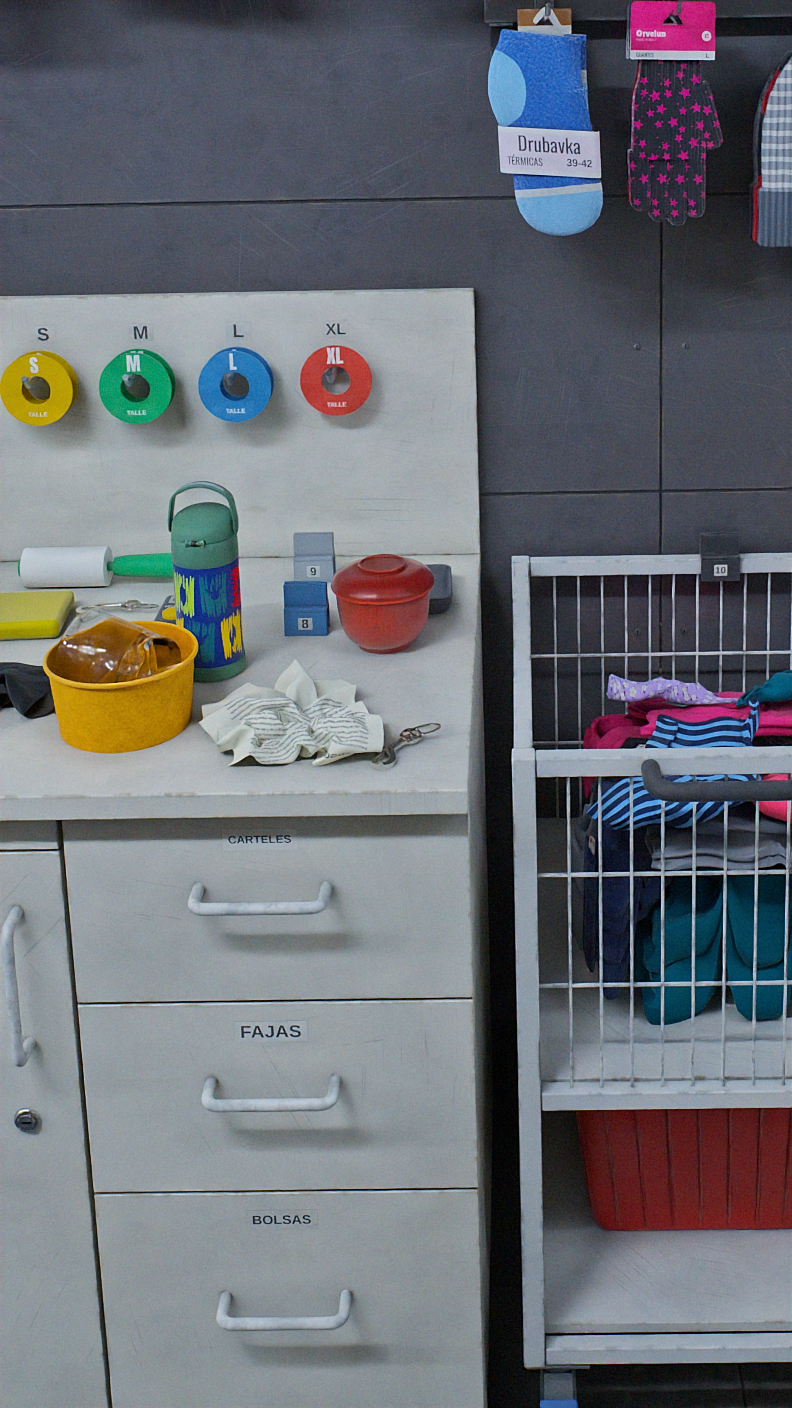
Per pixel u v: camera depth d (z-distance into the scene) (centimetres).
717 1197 174.1
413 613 169.7
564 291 194.2
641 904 164.4
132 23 187.6
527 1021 154.3
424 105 189.4
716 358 195.8
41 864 147.4
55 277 194.2
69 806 143.6
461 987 149.8
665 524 200.5
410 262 193.5
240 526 199.1
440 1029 150.8
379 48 188.0
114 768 148.1
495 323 195.1
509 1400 172.4
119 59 188.5
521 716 156.9
